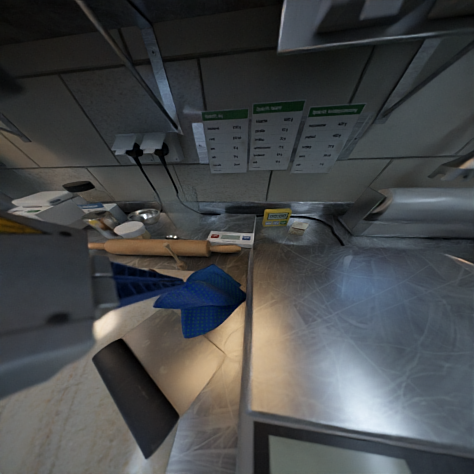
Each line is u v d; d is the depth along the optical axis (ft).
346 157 1.174
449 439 0.290
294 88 0.888
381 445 0.357
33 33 0.767
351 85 0.857
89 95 1.005
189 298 0.629
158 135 1.036
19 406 0.556
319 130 1.040
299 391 0.352
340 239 1.251
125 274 0.385
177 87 0.932
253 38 0.754
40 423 0.520
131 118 1.093
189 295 0.596
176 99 0.980
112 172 1.497
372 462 0.339
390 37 0.410
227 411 0.528
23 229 0.269
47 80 0.961
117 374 0.569
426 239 1.232
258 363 0.397
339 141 1.084
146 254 1.144
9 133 1.267
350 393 0.345
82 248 0.319
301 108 0.952
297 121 1.010
